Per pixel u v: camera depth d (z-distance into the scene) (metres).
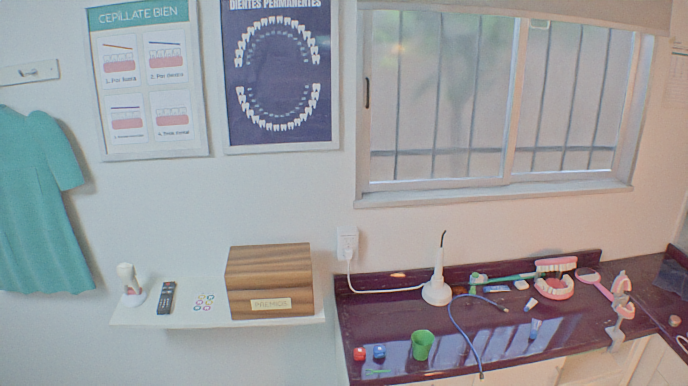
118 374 1.668
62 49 1.132
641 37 1.442
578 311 1.451
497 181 1.582
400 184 1.532
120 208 1.369
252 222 1.458
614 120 1.582
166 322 1.281
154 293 1.411
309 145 1.353
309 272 1.270
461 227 1.579
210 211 1.420
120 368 1.654
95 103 1.198
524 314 1.454
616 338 1.295
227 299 1.404
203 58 1.219
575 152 1.615
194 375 1.713
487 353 1.290
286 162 1.388
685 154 1.605
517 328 1.389
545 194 1.551
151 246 1.442
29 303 1.469
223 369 1.716
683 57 1.416
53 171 1.209
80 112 1.220
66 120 1.222
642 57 1.454
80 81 1.182
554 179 1.643
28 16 1.070
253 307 1.296
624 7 1.266
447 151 1.513
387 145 1.475
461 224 1.574
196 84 1.227
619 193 1.628
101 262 1.440
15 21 1.066
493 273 1.647
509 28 1.360
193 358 1.673
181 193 1.380
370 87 1.378
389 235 1.550
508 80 1.435
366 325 1.421
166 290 1.401
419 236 1.569
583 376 1.452
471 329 1.395
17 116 1.118
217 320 1.306
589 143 1.608
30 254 1.285
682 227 1.721
